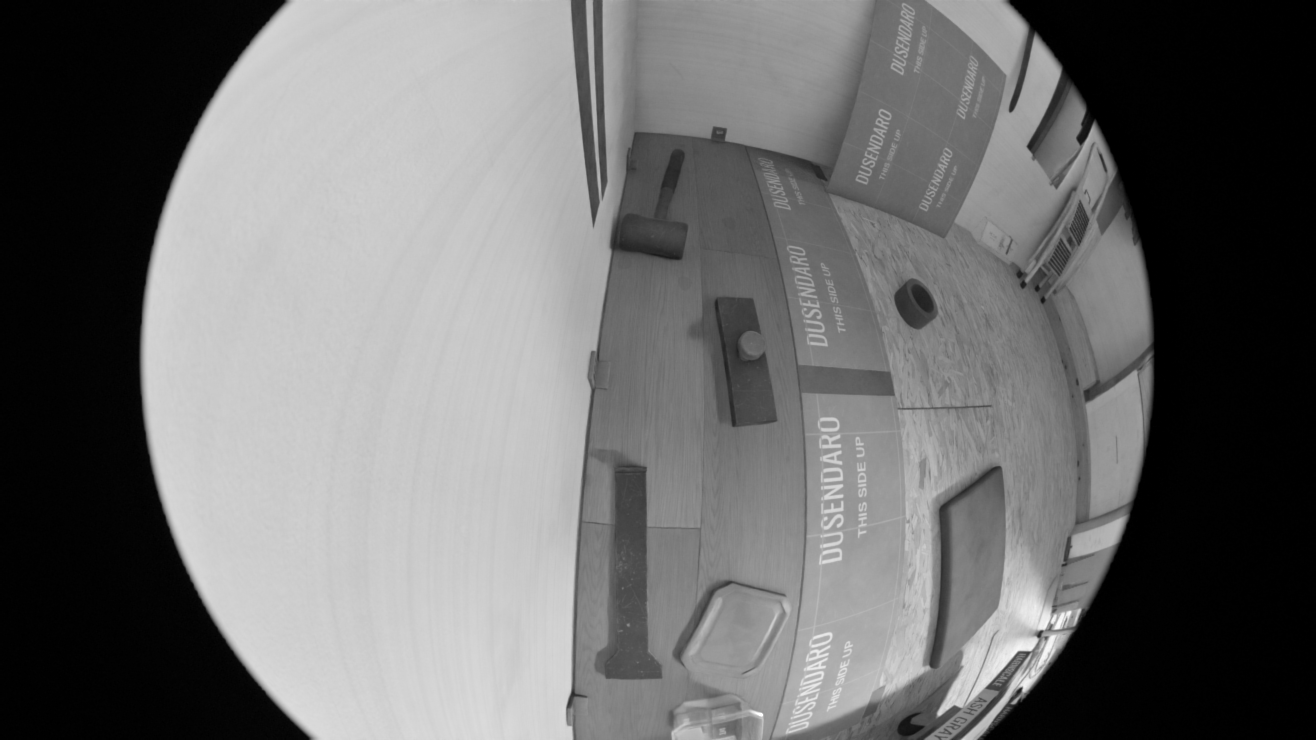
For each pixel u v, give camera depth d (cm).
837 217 63.6
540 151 15.4
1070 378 48.3
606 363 44.6
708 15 40.2
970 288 60.7
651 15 41.4
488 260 12.1
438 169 7.4
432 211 7.7
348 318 5.1
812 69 47.9
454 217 9.0
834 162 72.8
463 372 11.0
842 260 57.4
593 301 40.9
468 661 7.9
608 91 30.9
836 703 22.4
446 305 9.5
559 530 27.2
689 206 59.8
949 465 40.0
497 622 11.7
